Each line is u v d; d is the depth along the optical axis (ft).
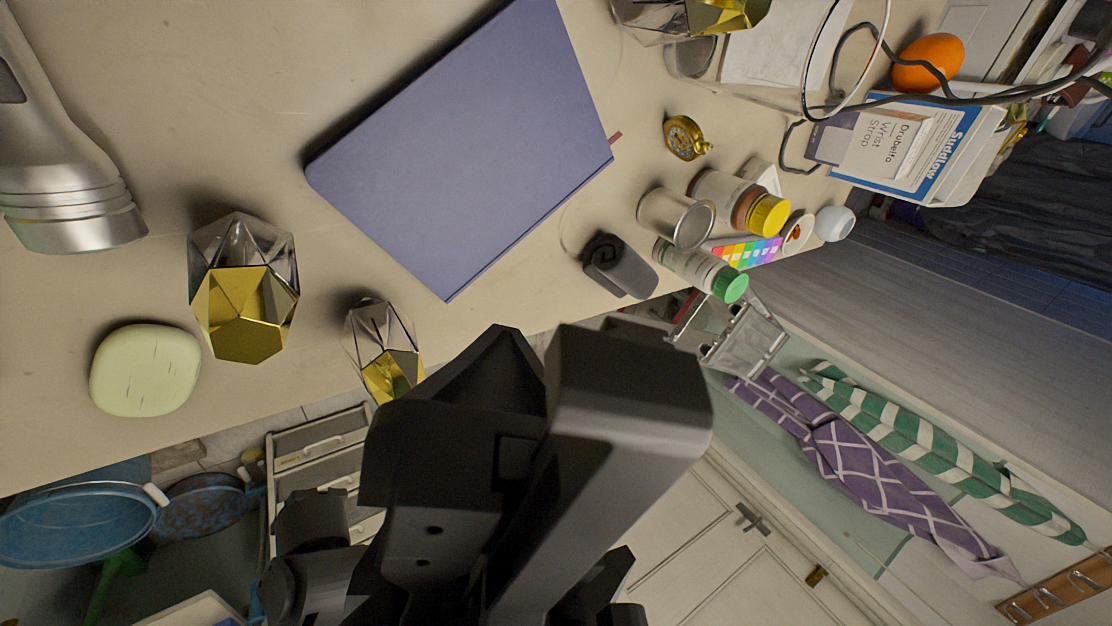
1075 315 6.722
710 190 1.473
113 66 0.633
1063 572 3.880
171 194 0.750
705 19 0.819
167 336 0.821
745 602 4.610
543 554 0.167
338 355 1.119
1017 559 4.185
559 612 0.303
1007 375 5.139
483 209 1.063
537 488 0.189
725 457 5.892
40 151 0.560
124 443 0.937
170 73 0.669
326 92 0.795
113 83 0.642
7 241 0.670
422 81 0.828
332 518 1.272
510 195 1.084
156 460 3.620
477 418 0.219
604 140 1.156
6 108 0.534
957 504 4.507
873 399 4.679
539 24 0.893
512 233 1.155
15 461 0.840
